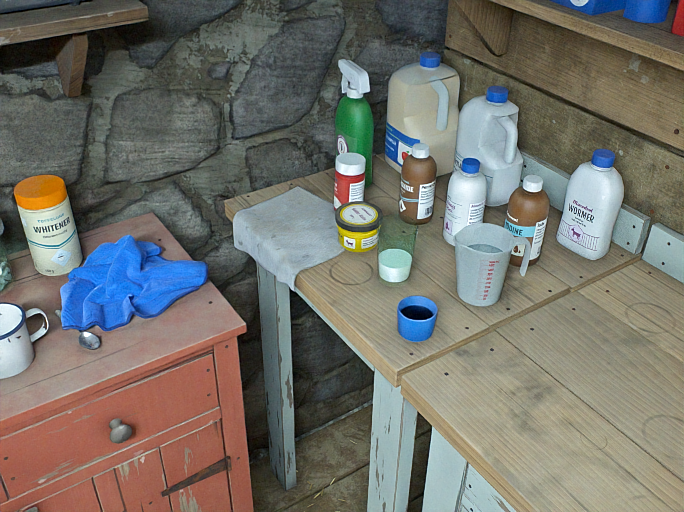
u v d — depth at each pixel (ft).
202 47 4.629
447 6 5.495
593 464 3.251
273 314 5.434
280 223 4.850
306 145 5.507
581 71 4.606
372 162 5.577
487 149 4.909
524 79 5.036
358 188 4.808
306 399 7.022
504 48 5.017
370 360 3.938
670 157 4.256
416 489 6.647
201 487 4.478
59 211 4.031
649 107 4.274
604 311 4.133
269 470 6.800
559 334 3.968
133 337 3.815
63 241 4.128
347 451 6.993
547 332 3.980
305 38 4.943
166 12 4.321
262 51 4.838
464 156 5.057
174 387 3.922
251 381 6.408
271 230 4.779
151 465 4.128
